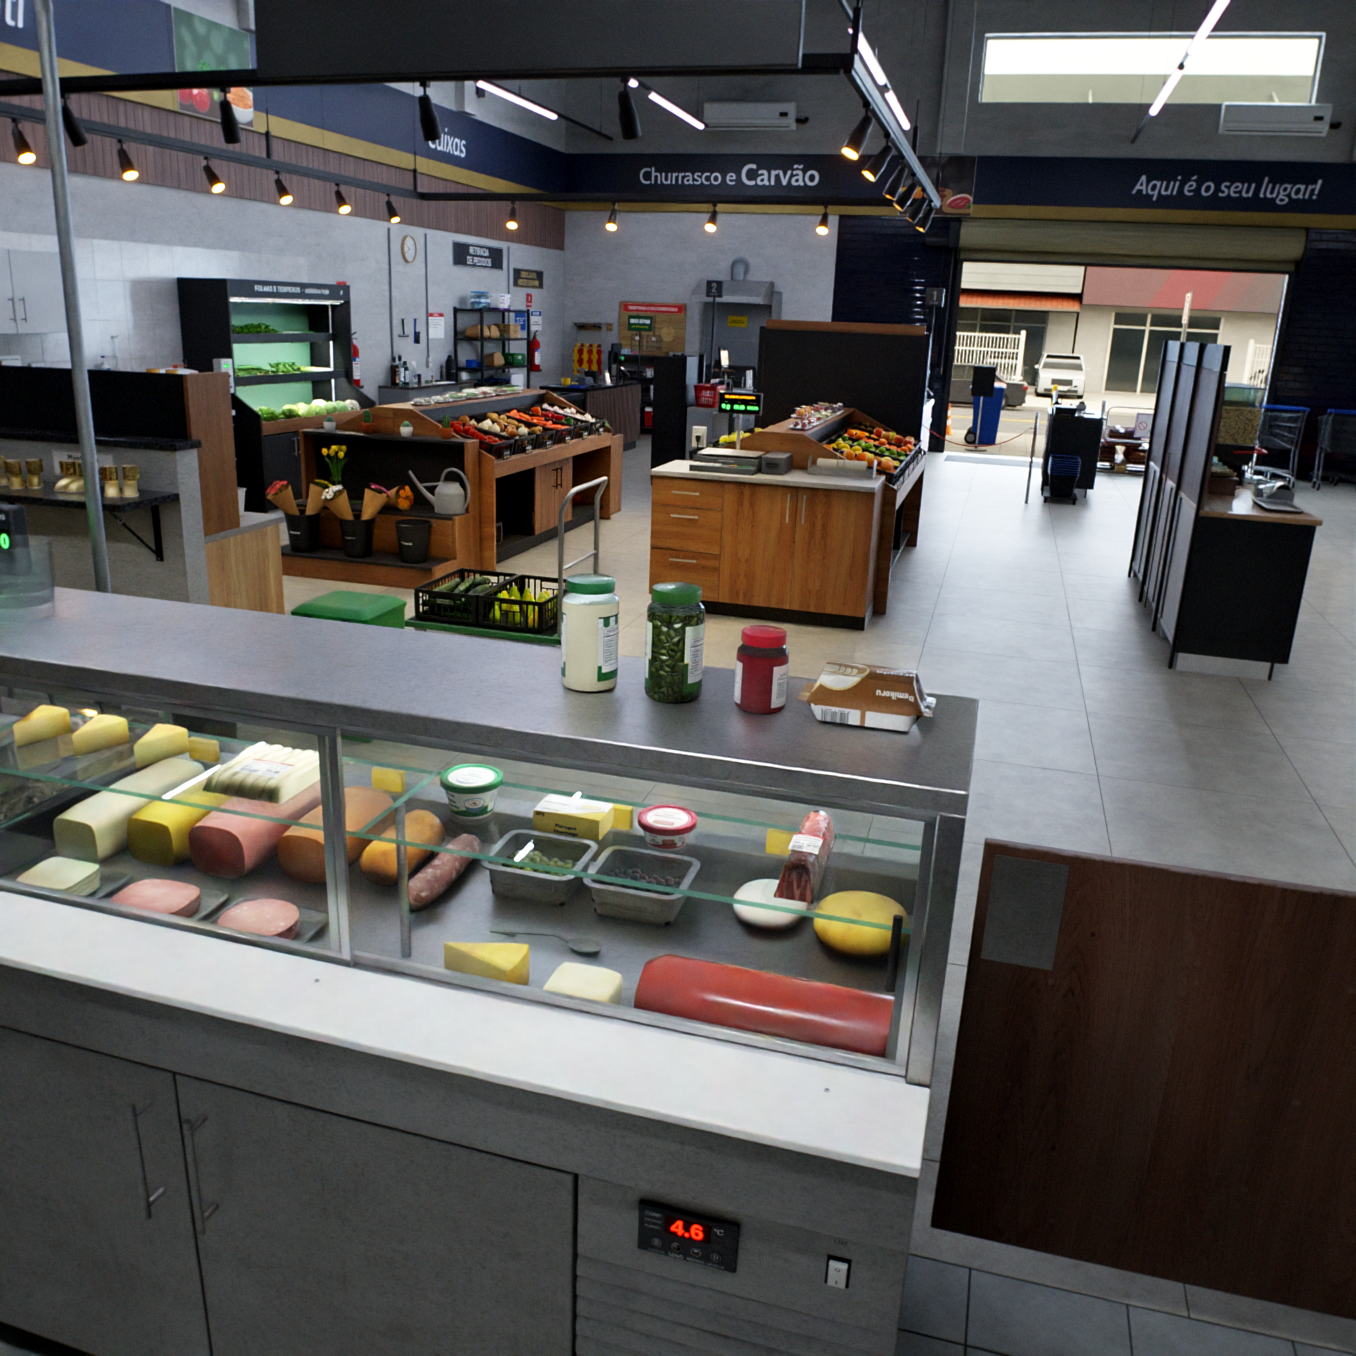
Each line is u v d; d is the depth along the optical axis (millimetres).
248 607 4876
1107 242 14879
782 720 1454
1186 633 6233
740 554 6848
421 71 1788
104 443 4357
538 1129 1396
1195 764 4922
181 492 4352
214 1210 1629
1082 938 1894
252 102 9947
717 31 1651
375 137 11912
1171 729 5349
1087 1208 2038
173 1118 1612
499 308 14808
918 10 15052
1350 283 14551
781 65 1642
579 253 17265
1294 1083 1863
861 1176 1283
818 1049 1423
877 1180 1279
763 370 9438
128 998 1534
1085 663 6358
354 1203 1558
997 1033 1988
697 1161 1342
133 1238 1718
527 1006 1499
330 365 11299
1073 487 12107
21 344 7993
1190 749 5099
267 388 10735
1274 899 1786
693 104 16192
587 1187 1440
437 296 13732
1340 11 13741
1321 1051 1834
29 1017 1604
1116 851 4066
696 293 16143
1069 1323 2107
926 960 1324
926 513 11180
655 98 12955
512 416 8878
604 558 8548
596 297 17386
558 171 16626
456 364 14352
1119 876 1846
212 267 9821
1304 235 14240
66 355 8399
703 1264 1413
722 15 1643
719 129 16042
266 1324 1688
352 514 7486
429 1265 1552
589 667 1514
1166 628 6715
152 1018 1532
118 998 1540
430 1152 1489
